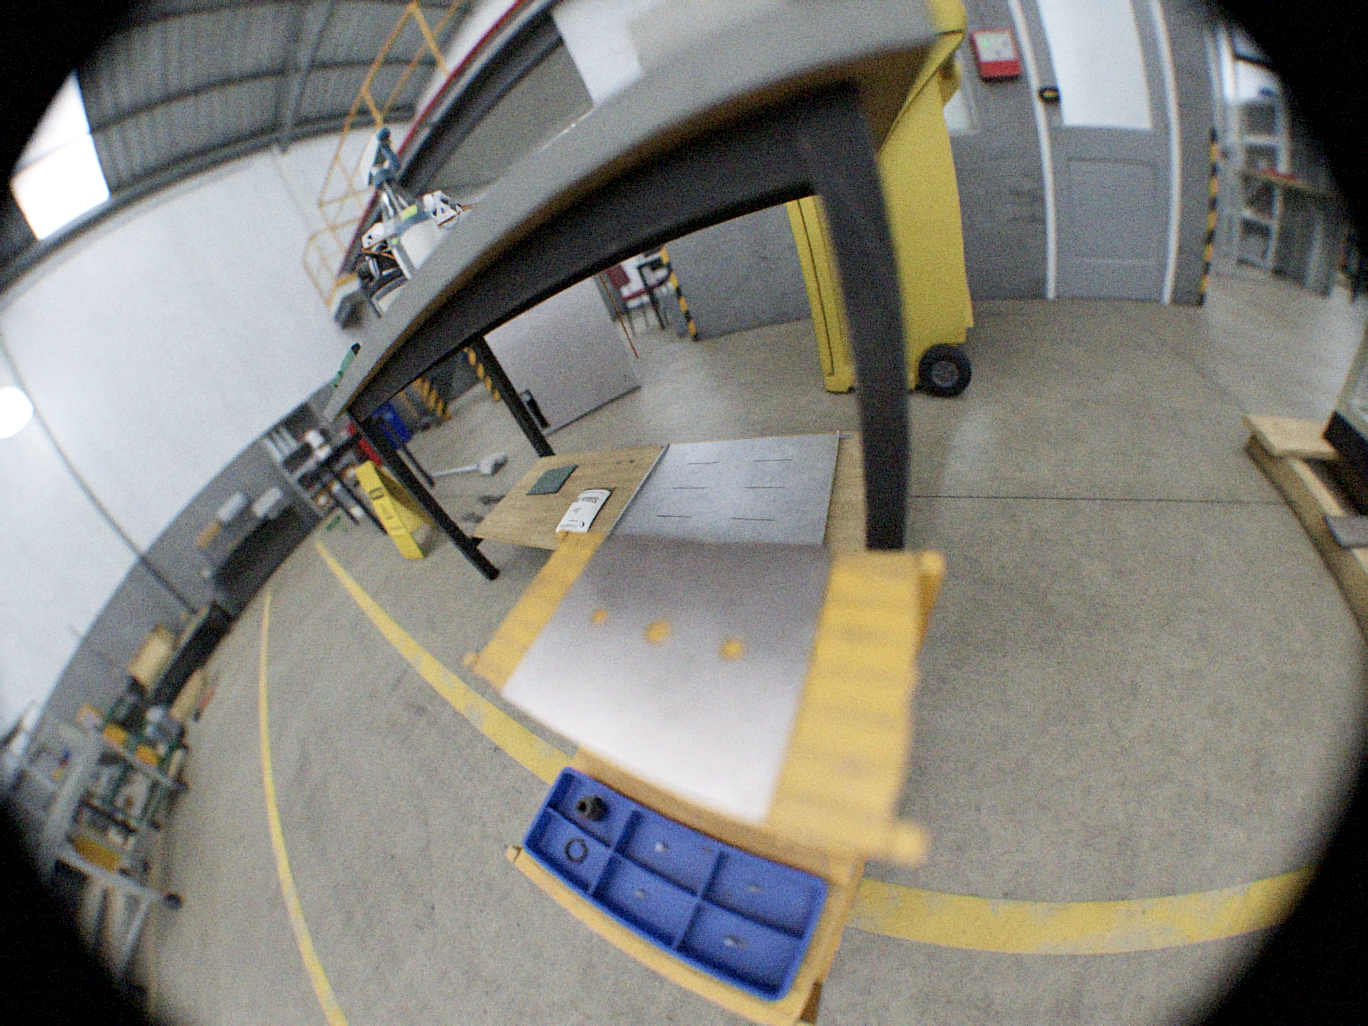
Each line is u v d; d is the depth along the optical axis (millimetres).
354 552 2452
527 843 353
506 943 390
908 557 266
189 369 2689
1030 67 621
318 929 368
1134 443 620
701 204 245
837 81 138
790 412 1439
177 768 1078
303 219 3740
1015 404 958
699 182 232
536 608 390
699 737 223
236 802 754
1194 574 343
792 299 2251
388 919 423
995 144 1027
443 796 685
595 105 165
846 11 83
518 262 344
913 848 126
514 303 388
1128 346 875
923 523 811
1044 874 232
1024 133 896
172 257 1951
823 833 153
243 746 1059
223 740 1164
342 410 808
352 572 2127
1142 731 272
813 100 153
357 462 5473
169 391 2450
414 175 2420
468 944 387
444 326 462
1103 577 484
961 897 275
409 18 2320
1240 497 319
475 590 1328
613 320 6019
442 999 281
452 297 417
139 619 2011
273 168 2885
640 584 355
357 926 397
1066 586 524
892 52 97
